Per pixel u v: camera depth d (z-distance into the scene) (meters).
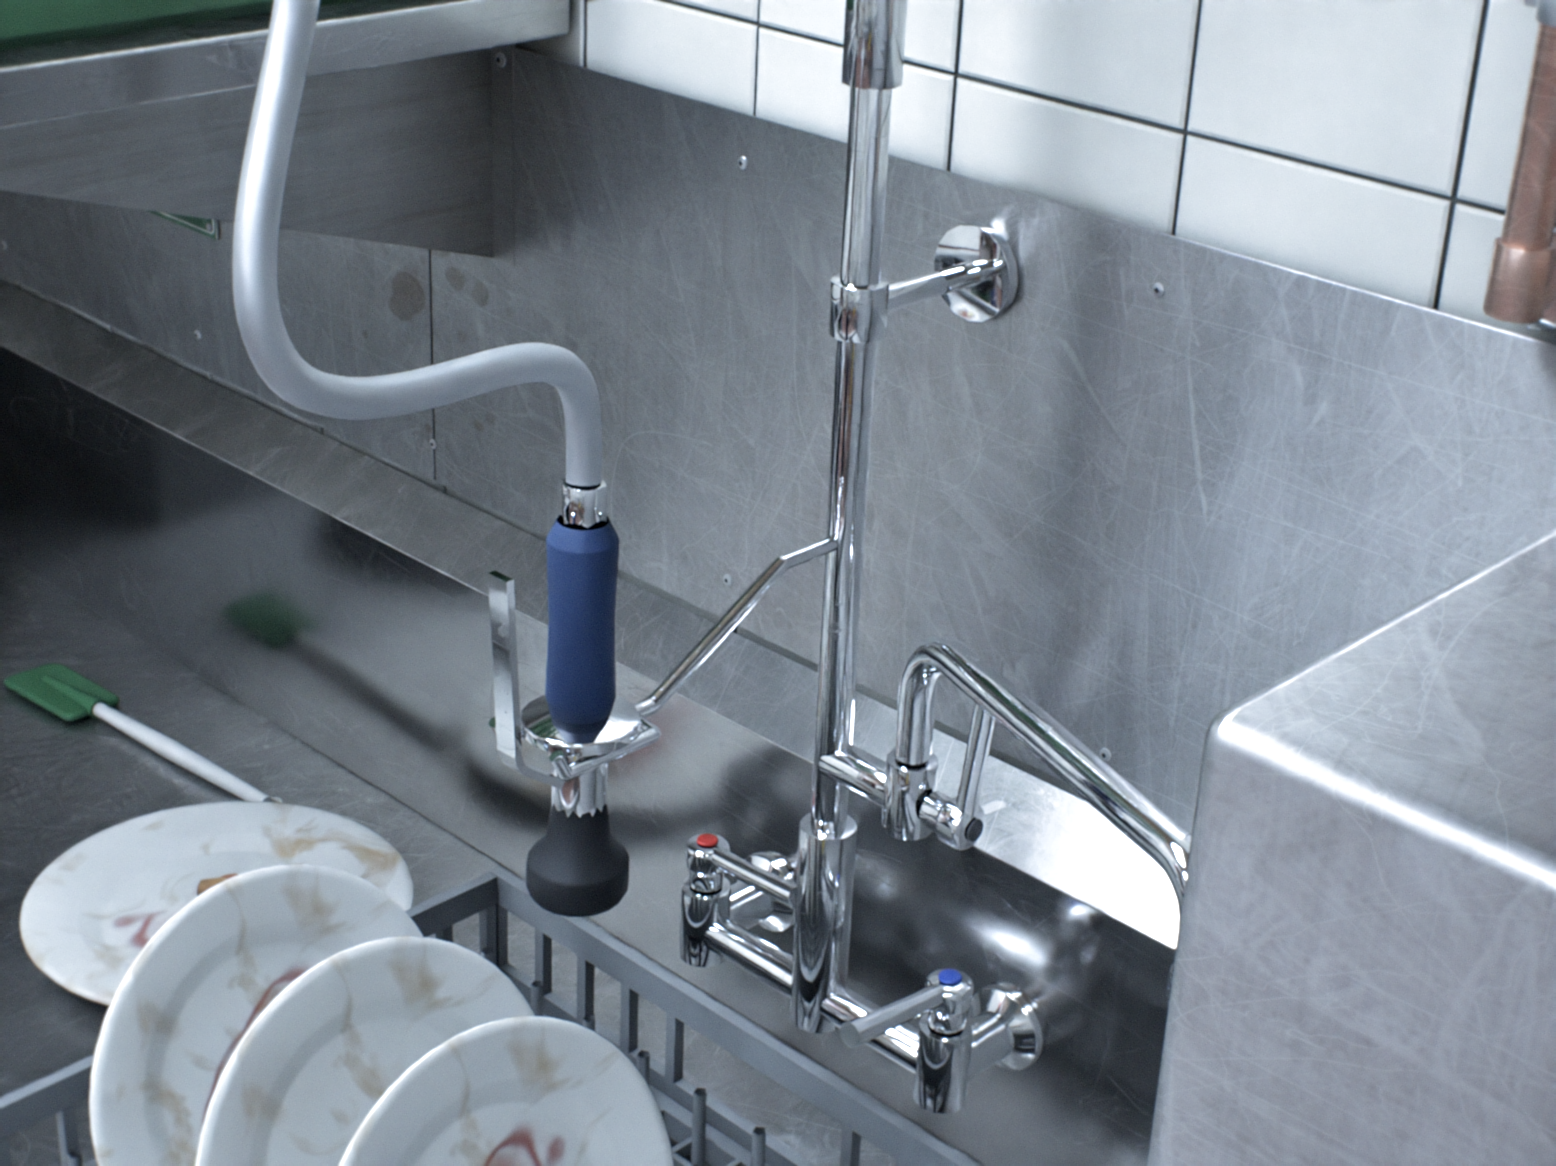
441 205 1.578
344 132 1.501
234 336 1.892
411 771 1.809
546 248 1.584
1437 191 1.118
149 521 1.990
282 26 0.930
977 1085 1.451
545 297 1.599
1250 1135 0.492
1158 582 1.293
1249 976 0.480
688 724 1.552
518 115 1.566
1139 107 1.224
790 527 1.491
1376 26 1.115
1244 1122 0.492
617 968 1.491
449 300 1.677
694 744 1.554
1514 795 0.444
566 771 1.164
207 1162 1.183
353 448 1.830
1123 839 1.352
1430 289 1.134
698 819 1.573
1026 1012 1.394
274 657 1.907
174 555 1.976
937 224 1.333
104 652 2.040
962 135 1.312
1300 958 0.469
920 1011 1.327
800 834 1.386
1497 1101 0.445
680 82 1.459
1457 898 0.438
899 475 1.410
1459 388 1.129
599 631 1.164
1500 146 1.088
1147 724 1.327
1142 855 1.341
